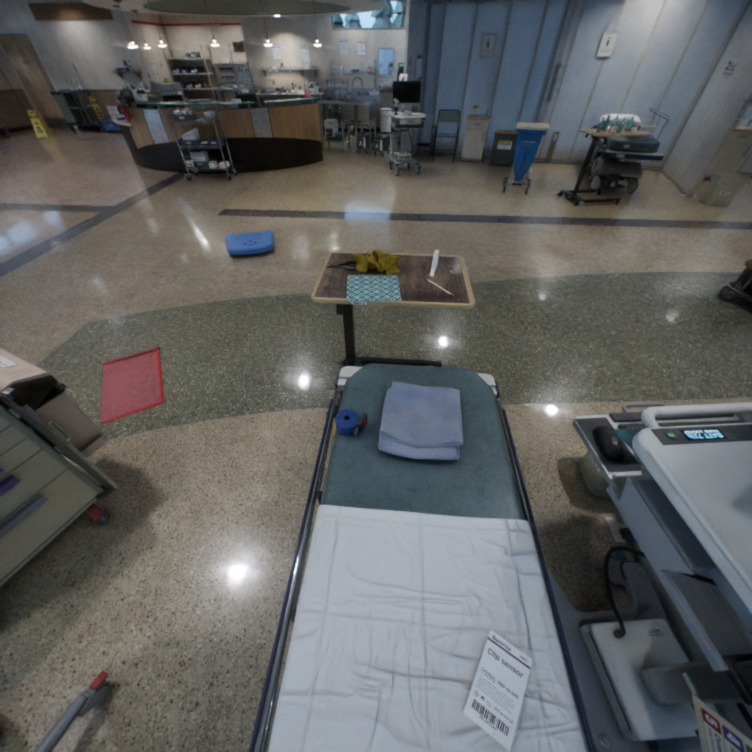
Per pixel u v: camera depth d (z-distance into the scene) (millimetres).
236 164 6441
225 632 1342
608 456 884
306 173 6491
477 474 1121
